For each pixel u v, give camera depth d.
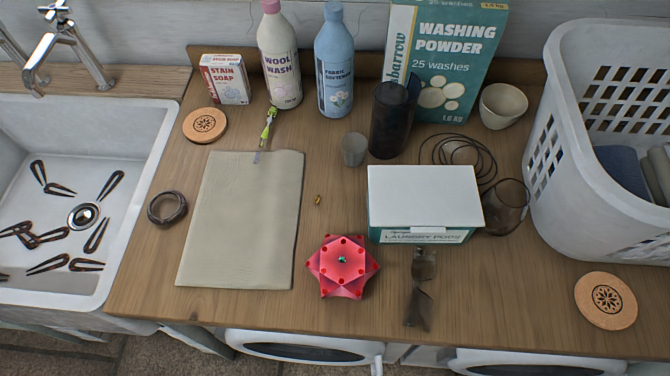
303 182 0.801
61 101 0.956
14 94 0.974
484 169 0.807
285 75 0.816
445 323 0.647
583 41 0.656
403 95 0.698
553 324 0.641
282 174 0.795
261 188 0.789
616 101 0.743
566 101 0.543
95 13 0.882
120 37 0.939
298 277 0.695
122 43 0.955
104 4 0.860
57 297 0.695
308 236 0.737
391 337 0.638
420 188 0.680
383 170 0.702
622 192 0.464
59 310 0.694
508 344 0.627
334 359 1.182
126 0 0.847
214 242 0.727
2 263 0.976
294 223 0.744
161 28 0.906
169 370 1.450
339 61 0.746
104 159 1.143
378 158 0.823
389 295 0.674
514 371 1.163
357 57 0.906
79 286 0.940
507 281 0.682
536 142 0.709
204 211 0.761
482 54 0.700
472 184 0.682
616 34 0.642
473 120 0.878
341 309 0.664
